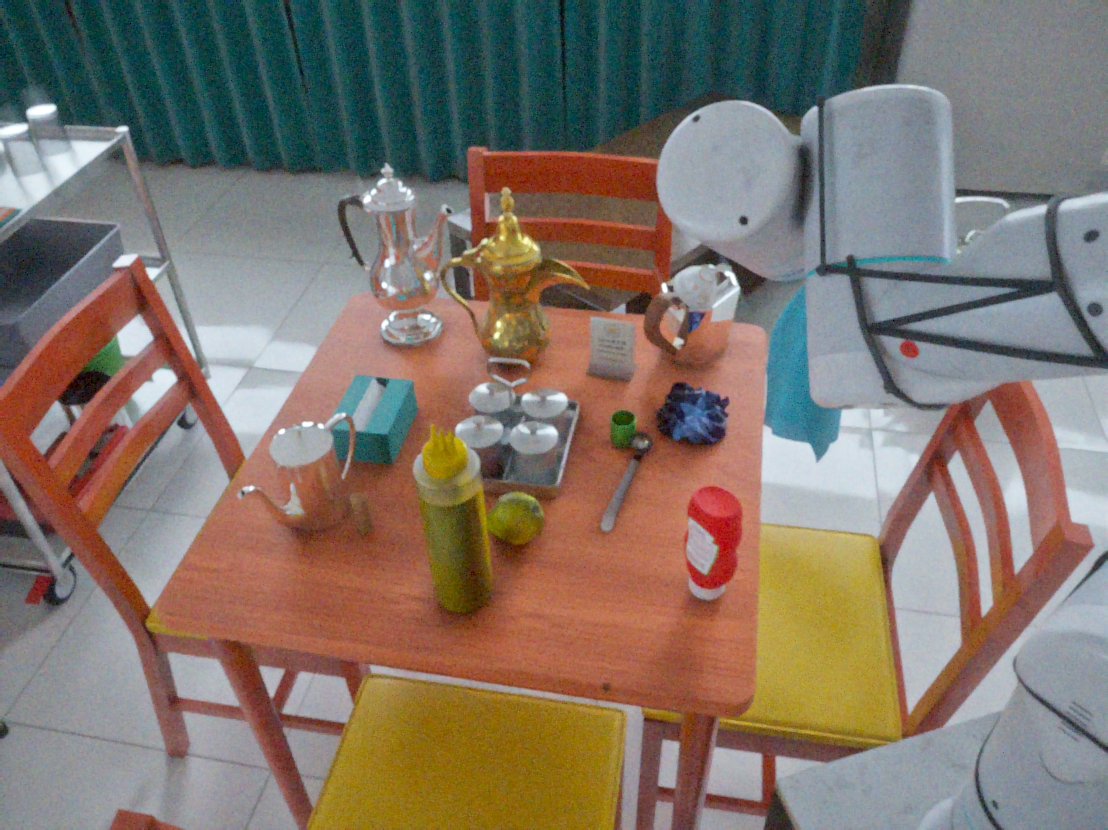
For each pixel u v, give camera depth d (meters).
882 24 3.669
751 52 3.097
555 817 1.240
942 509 1.396
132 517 2.327
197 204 3.600
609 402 1.442
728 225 0.633
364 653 1.113
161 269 2.275
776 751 1.385
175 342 1.619
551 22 3.195
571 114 3.355
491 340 1.476
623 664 1.080
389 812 1.260
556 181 1.821
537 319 1.473
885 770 0.979
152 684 1.643
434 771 1.298
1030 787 0.718
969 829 0.814
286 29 3.397
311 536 1.249
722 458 1.337
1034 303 0.513
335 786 1.291
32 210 1.829
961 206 3.385
